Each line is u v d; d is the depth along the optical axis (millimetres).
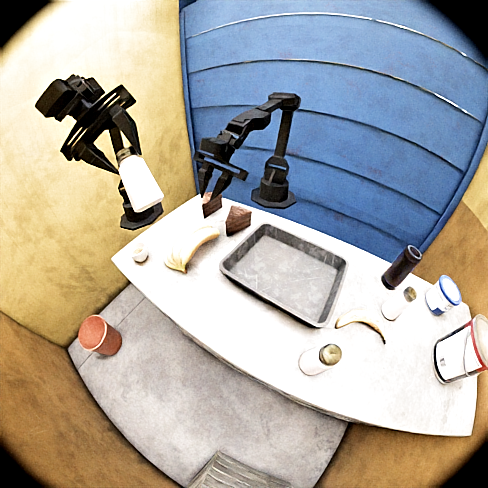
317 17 333
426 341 281
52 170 561
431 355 248
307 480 395
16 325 471
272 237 566
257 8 389
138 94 766
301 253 522
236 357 323
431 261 693
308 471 444
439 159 487
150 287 440
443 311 298
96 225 962
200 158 408
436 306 316
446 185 527
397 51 270
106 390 757
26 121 297
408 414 168
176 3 402
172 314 389
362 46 356
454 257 487
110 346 894
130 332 1104
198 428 684
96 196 886
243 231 601
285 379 286
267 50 602
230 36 595
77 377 728
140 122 904
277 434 658
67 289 864
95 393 718
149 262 503
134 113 829
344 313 381
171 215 678
